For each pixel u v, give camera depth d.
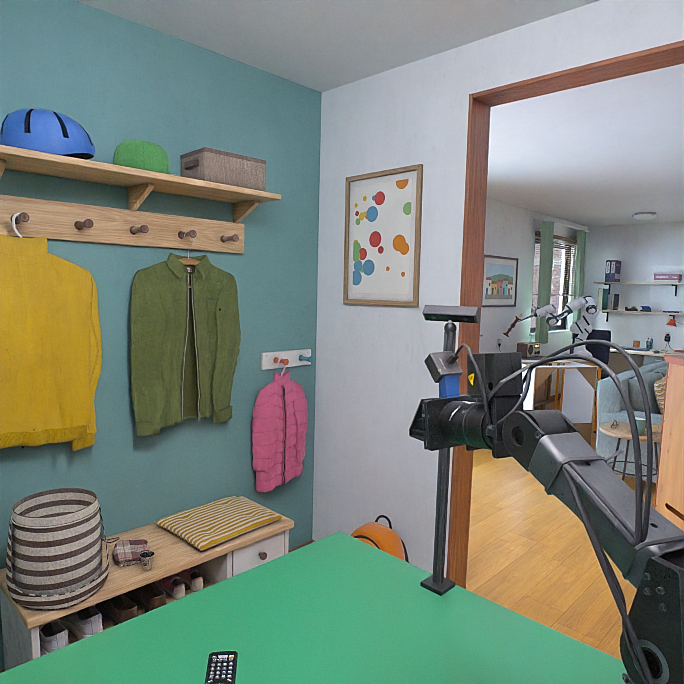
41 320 1.756
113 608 1.847
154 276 2.024
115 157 1.818
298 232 2.631
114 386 2.042
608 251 7.393
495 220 5.673
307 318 2.725
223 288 2.258
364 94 2.467
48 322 1.772
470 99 2.076
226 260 2.351
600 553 0.497
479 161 2.145
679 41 1.579
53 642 1.636
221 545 2.016
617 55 1.712
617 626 2.301
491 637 1.077
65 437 1.838
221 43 2.135
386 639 1.064
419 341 2.329
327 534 2.810
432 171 2.234
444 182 2.196
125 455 2.097
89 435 1.908
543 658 1.015
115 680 0.929
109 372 2.023
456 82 2.130
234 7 1.852
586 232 7.537
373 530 2.345
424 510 2.361
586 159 3.814
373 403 2.535
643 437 3.337
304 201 2.641
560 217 6.738
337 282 2.656
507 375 0.690
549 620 2.339
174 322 2.098
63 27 1.798
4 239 1.665
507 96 2.044
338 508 2.741
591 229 7.534
